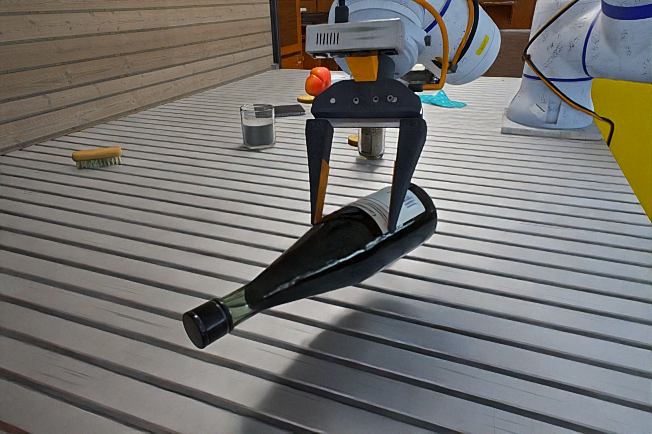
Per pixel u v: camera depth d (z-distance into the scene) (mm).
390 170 898
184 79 1567
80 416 383
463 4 537
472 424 368
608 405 384
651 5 820
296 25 2823
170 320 493
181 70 1546
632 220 685
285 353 444
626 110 2153
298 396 397
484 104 1401
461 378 412
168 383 416
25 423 379
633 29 864
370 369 430
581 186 806
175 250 629
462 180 843
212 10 1655
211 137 1131
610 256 595
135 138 1145
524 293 525
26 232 691
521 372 419
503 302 511
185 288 547
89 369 431
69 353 460
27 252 637
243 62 1899
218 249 629
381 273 568
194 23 1573
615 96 2218
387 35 392
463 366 425
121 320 495
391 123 463
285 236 669
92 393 405
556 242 630
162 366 432
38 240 663
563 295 521
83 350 454
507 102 1419
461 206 741
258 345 455
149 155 1010
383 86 455
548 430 363
